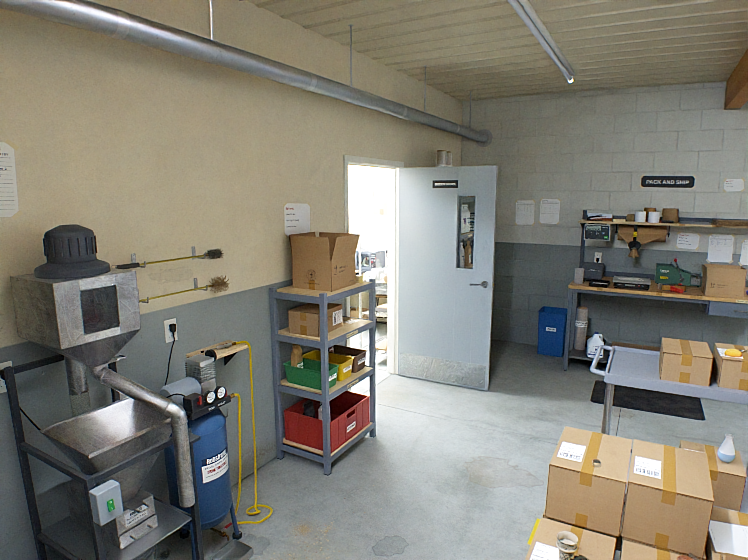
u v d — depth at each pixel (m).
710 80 4.498
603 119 5.135
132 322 1.882
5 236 1.808
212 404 2.261
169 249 2.473
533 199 5.634
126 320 1.858
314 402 3.642
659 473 1.967
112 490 1.618
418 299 4.673
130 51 2.179
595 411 4.053
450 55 3.893
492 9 2.908
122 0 2.116
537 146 5.518
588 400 4.276
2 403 1.842
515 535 2.565
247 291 2.991
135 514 1.873
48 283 1.619
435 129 5.237
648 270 5.151
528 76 4.588
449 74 4.545
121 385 1.807
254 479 3.107
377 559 2.404
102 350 1.800
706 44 3.446
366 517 2.733
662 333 5.175
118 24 1.785
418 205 4.519
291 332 3.188
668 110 4.820
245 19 2.765
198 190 2.599
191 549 2.462
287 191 3.232
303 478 3.122
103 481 1.756
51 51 1.882
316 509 2.805
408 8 2.905
